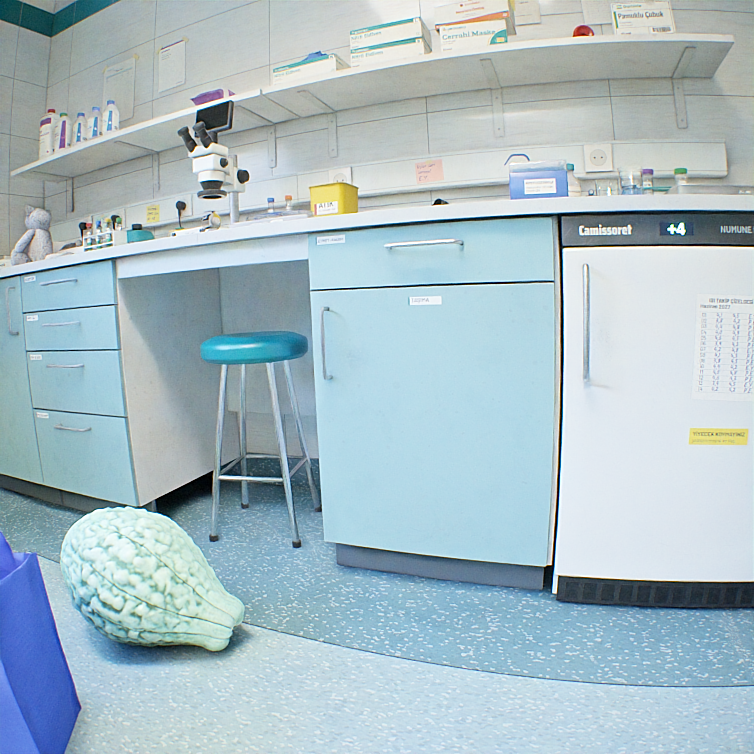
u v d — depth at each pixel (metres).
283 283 1.875
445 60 1.365
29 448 1.756
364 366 1.220
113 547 0.946
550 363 1.066
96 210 2.253
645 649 0.923
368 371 1.218
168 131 1.834
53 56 2.273
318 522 1.693
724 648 0.866
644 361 0.989
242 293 1.944
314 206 1.471
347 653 1.017
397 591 1.255
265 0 1.809
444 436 1.172
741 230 0.883
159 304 1.670
